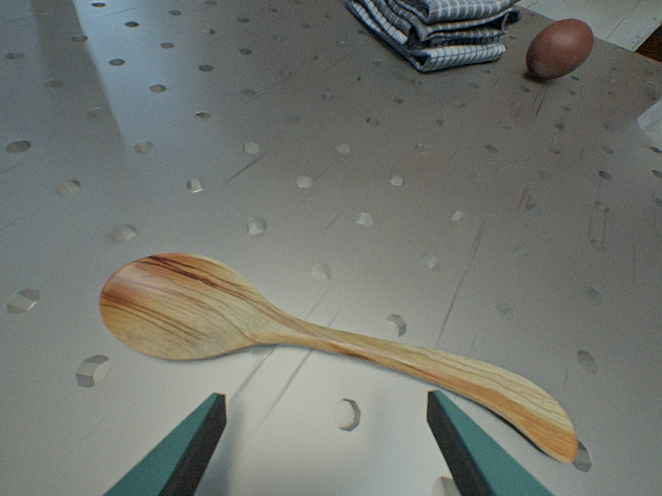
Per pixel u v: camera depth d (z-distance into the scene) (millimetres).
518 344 152
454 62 308
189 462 65
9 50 217
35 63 213
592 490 121
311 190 188
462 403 132
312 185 197
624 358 157
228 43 273
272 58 271
